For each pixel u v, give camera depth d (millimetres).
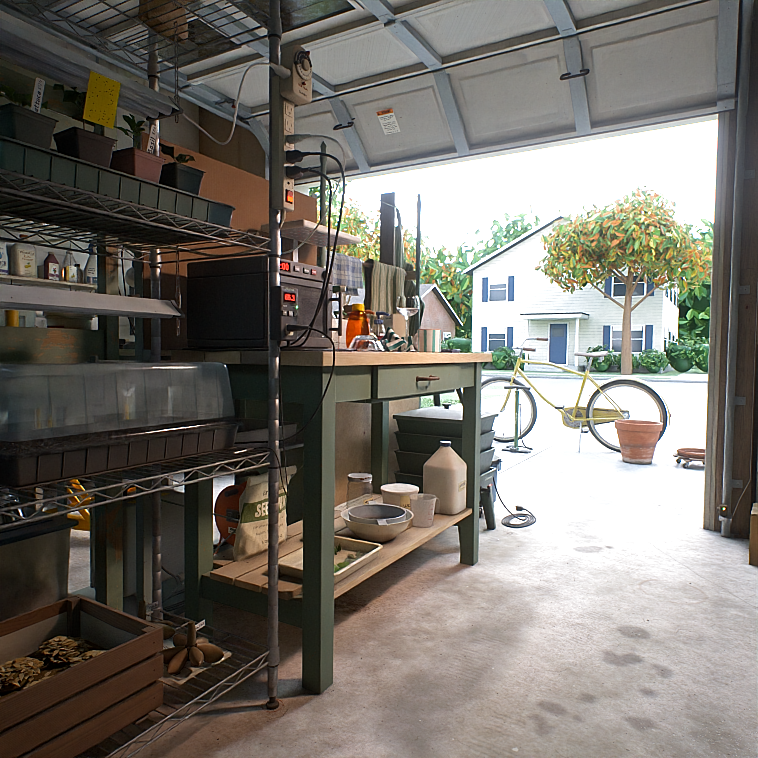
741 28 2672
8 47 1103
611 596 2159
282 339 1388
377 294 2879
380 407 2649
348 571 1681
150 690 1179
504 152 3639
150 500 1699
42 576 2294
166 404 3816
